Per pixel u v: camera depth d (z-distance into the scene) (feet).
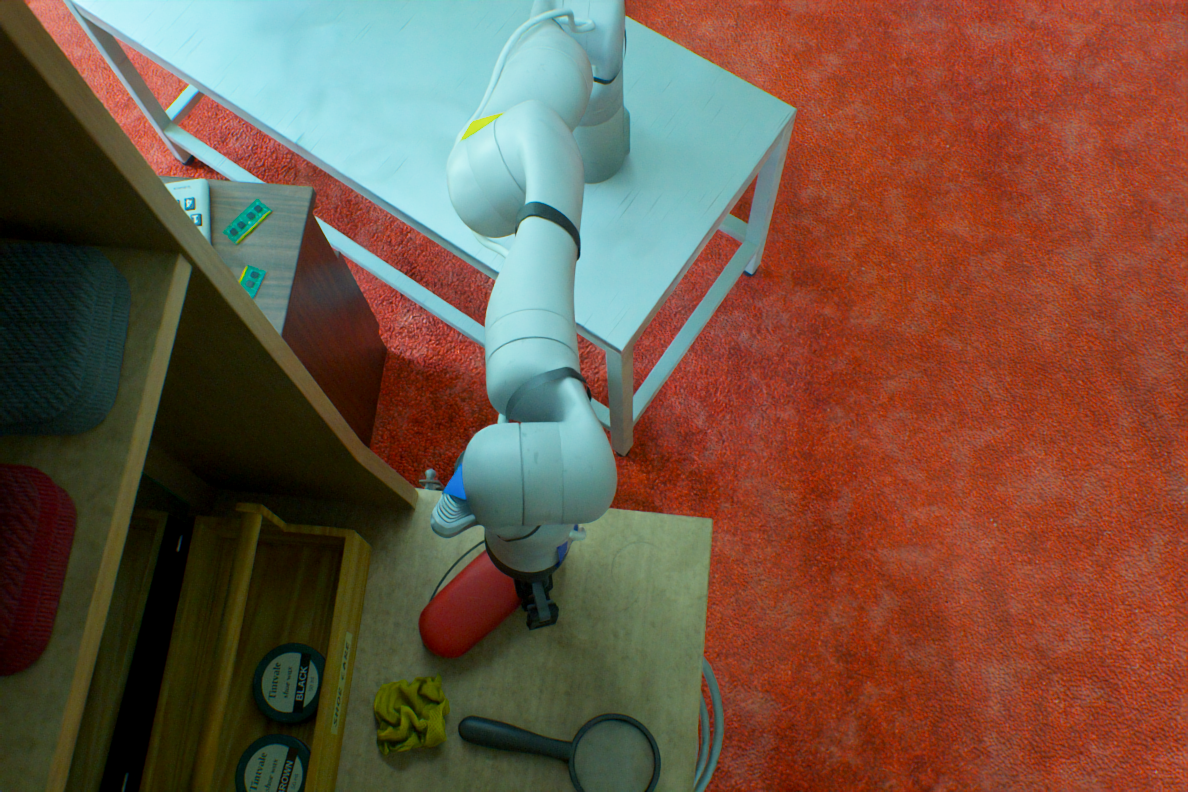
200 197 5.010
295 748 3.353
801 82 7.137
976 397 6.364
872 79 7.105
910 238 6.721
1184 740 5.686
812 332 6.569
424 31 5.469
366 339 6.258
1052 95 6.970
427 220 5.120
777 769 5.786
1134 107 6.899
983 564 6.052
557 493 2.427
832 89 7.103
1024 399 6.339
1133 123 6.863
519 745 3.354
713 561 6.168
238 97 5.423
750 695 5.918
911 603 6.013
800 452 6.335
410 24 5.489
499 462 2.418
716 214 5.019
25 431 1.837
